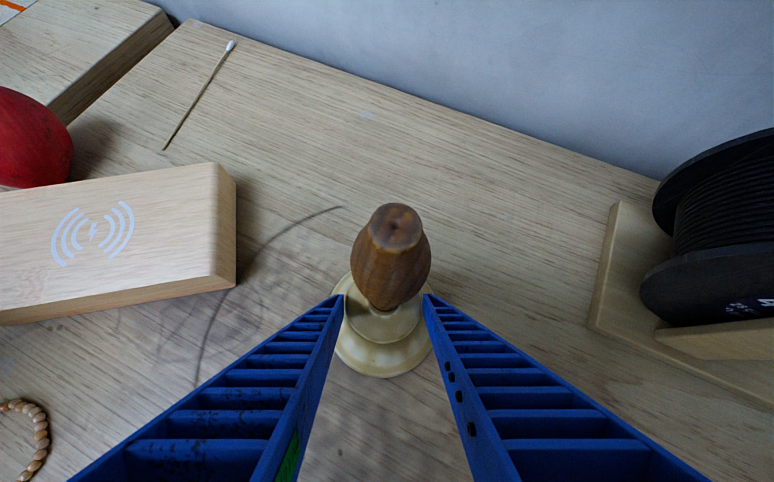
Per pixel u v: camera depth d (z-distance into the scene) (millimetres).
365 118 287
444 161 267
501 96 268
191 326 213
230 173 263
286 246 237
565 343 209
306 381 86
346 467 182
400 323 159
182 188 215
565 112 255
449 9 227
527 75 243
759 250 121
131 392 197
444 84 284
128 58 342
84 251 197
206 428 71
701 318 175
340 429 189
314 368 96
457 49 250
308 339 117
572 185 258
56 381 200
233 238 228
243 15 320
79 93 314
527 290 223
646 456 61
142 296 205
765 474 180
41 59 318
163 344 209
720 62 185
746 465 182
